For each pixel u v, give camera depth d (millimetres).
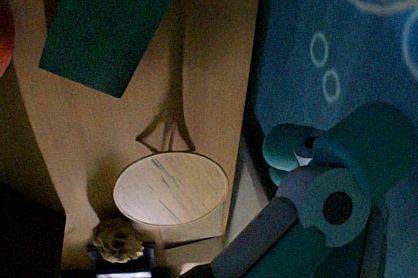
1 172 296
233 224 616
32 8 200
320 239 69
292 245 68
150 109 284
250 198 484
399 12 131
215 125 310
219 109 298
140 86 266
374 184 70
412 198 135
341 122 80
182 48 250
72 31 191
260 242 71
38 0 198
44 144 285
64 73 209
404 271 137
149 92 272
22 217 300
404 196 141
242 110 304
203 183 265
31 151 287
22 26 207
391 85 147
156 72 260
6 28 166
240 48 260
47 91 249
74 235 390
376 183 70
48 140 283
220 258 76
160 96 277
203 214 295
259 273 68
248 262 69
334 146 74
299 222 70
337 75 199
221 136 321
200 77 272
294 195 75
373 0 150
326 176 70
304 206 69
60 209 351
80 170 316
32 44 219
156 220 289
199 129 310
